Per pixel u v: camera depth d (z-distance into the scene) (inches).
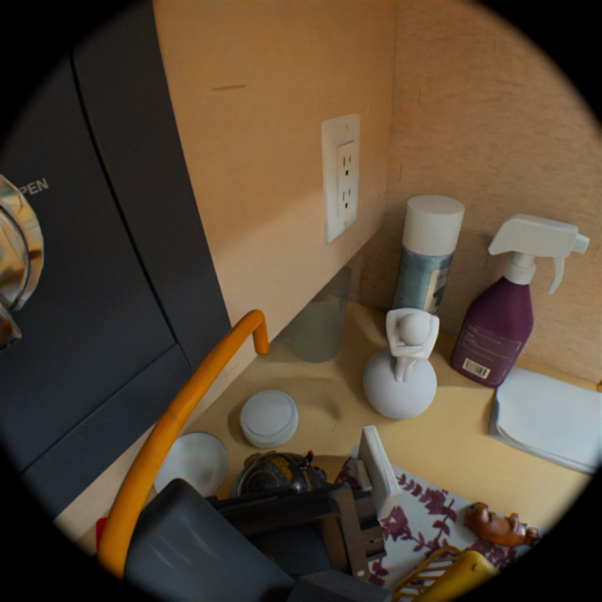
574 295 13.74
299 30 7.22
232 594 2.68
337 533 6.83
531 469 12.10
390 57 12.28
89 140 4.10
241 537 3.21
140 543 2.60
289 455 10.93
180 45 4.87
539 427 13.42
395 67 12.90
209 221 6.82
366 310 21.87
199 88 5.52
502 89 11.10
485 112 11.97
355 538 6.84
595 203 11.22
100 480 6.04
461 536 10.41
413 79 12.80
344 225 12.61
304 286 11.68
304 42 7.54
